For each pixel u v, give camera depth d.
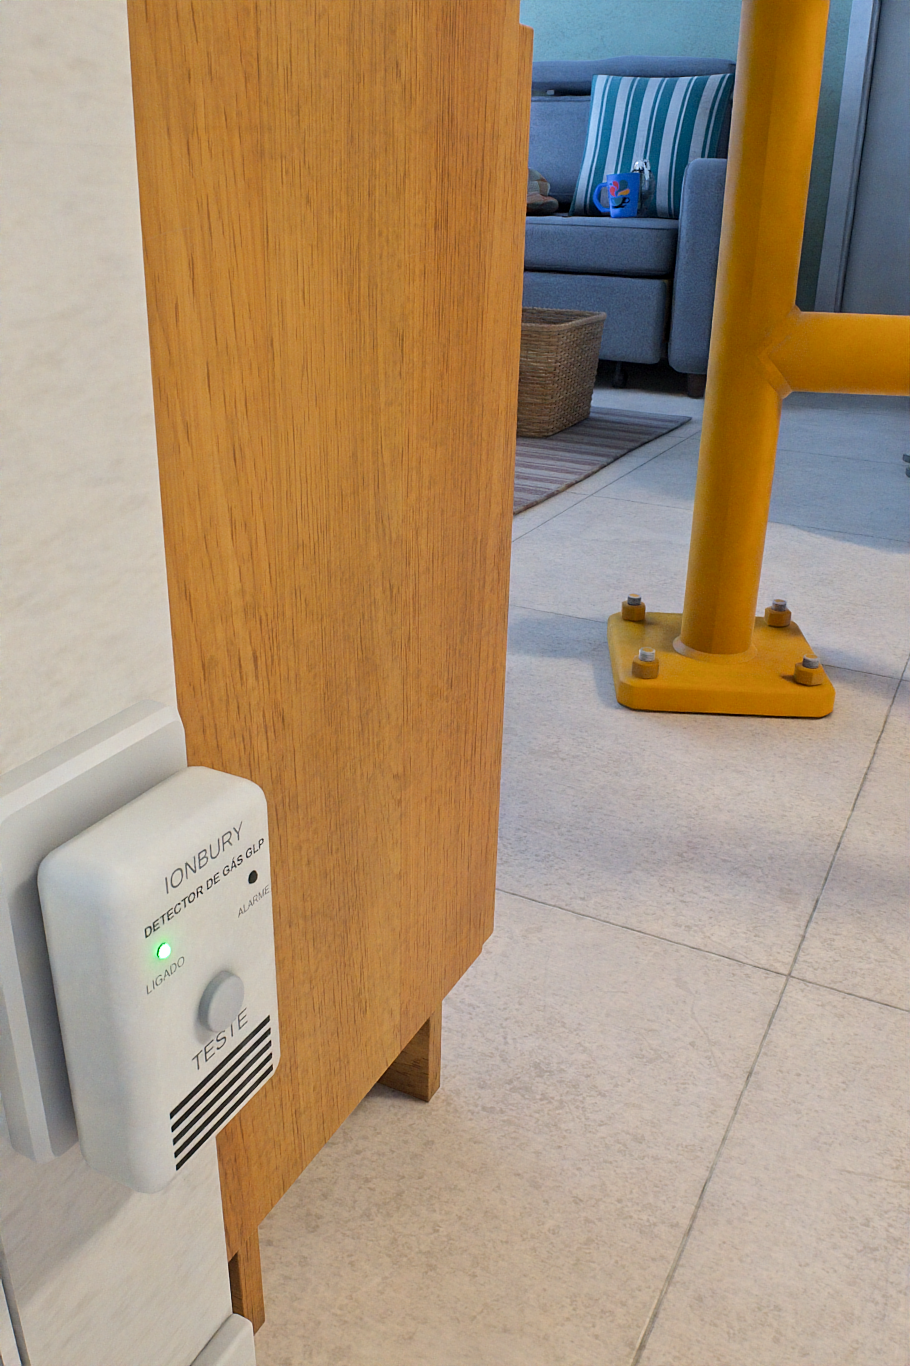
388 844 0.557
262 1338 0.539
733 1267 0.581
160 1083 0.309
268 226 0.376
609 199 3.021
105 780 0.318
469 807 0.641
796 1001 0.778
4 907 0.293
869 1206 0.617
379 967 0.577
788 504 2.033
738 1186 0.630
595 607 1.506
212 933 0.317
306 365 0.413
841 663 1.345
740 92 1.045
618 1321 0.551
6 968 0.301
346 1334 0.542
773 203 1.061
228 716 0.414
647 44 3.540
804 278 3.578
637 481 2.164
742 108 1.046
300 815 0.475
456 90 0.466
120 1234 0.392
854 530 1.885
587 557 1.709
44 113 0.267
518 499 1.988
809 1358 0.533
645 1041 0.739
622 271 2.992
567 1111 0.681
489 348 0.544
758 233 1.074
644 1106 0.686
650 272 2.953
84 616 0.316
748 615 1.243
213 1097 0.335
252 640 0.418
